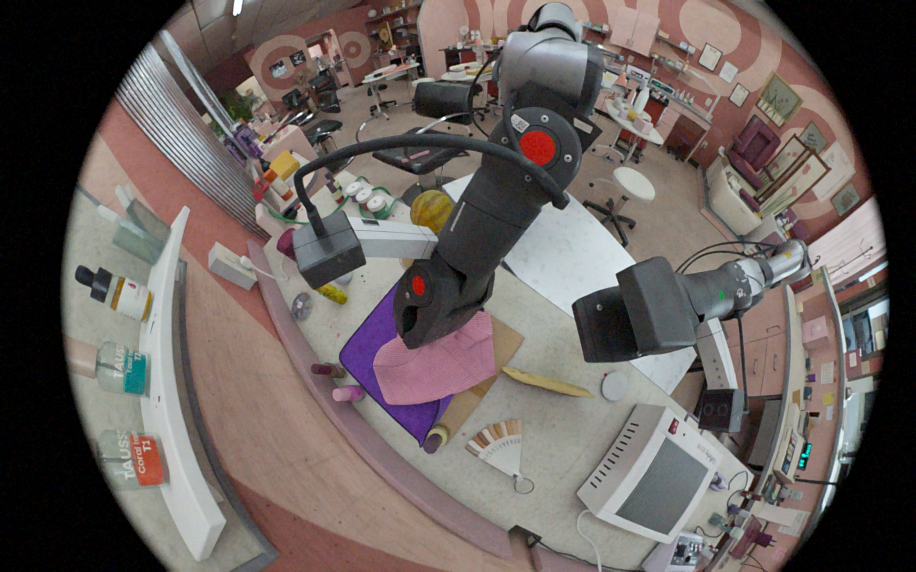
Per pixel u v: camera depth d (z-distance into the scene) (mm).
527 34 72
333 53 3806
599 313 179
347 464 213
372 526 140
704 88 967
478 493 272
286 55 1726
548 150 110
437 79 2921
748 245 1252
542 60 80
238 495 59
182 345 92
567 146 107
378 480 227
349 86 4106
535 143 110
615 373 329
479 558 164
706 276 150
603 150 1932
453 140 66
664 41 825
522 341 369
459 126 2136
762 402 416
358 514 145
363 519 143
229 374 152
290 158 683
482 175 141
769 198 902
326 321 395
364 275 430
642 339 112
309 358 335
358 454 250
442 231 180
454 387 308
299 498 110
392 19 2270
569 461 284
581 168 1773
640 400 311
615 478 213
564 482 269
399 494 226
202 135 191
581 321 177
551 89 95
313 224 101
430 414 322
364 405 334
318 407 272
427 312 193
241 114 1553
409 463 293
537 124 104
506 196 138
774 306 536
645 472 196
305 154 951
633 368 335
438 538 176
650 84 1478
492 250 167
